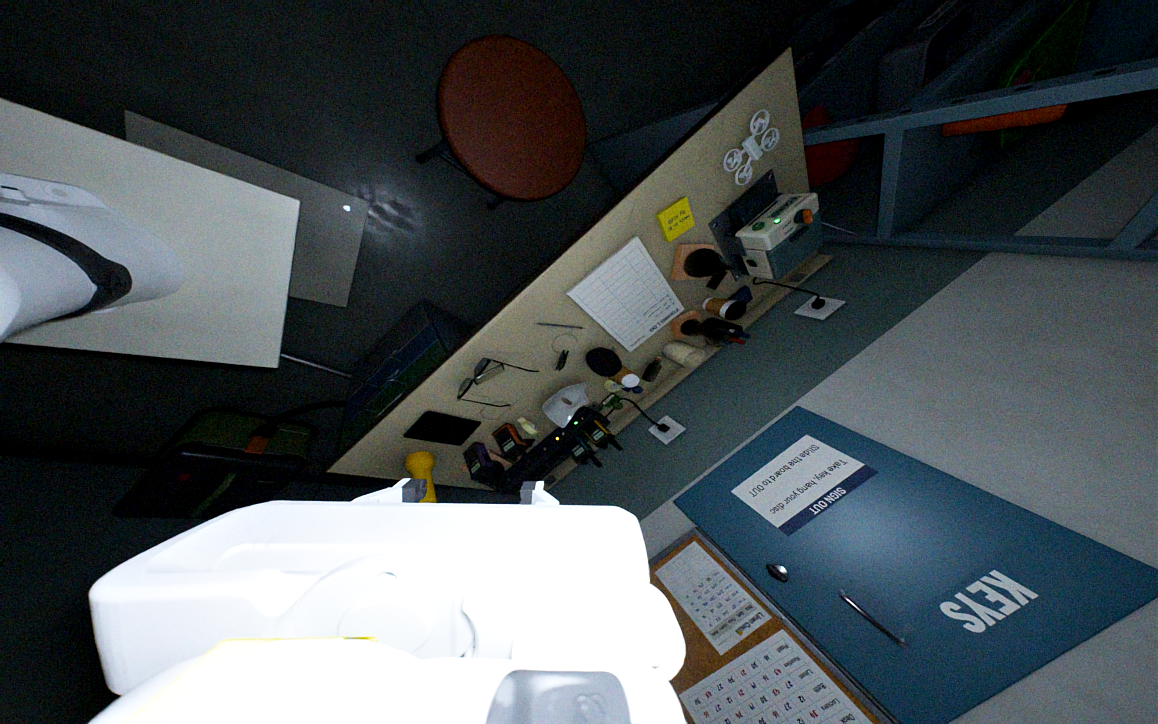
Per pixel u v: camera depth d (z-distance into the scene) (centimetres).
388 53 80.5
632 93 109.1
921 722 39.8
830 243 98.1
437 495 140.8
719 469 70.2
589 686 7.1
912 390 66.6
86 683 68.3
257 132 79.2
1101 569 38.7
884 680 43.0
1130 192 64.4
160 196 36.3
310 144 84.3
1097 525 45.9
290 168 85.4
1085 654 41.3
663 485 85.4
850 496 55.4
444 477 85.7
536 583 11.5
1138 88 42.3
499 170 71.1
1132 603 36.5
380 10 75.9
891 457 55.2
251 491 102.7
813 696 51.0
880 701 42.3
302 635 10.9
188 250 39.9
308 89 78.5
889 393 68.5
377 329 120.9
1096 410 51.7
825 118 90.7
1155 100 70.8
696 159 60.5
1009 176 79.3
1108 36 65.0
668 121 81.1
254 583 9.9
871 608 47.2
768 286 95.9
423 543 13.5
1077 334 57.6
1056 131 78.9
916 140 65.2
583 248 61.8
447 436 75.3
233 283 43.7
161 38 66.1
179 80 70.1
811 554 54.1
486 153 68.2
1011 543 43.4
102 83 66.4
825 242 99.3
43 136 30.9
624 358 87.5
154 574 10.2
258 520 14.4
